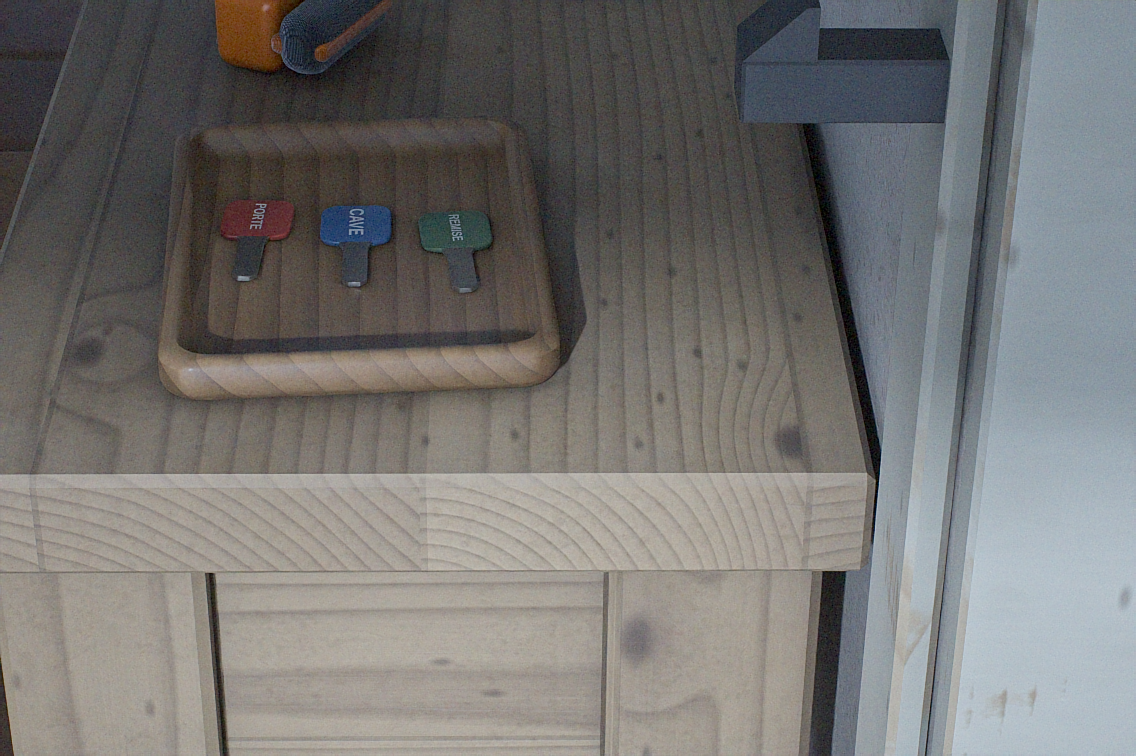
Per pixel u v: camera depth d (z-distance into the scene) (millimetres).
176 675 870
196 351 854
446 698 892
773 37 623
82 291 898
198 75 1041
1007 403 650
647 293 901
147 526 813
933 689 736
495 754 906
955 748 710
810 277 912
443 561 822
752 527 817
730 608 859
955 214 645
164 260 917
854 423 834
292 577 864
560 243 930
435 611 872
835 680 966
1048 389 648
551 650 882
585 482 808
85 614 855
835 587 964
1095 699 702
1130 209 621
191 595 852
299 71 1030
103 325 880
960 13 618
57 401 840
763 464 814
